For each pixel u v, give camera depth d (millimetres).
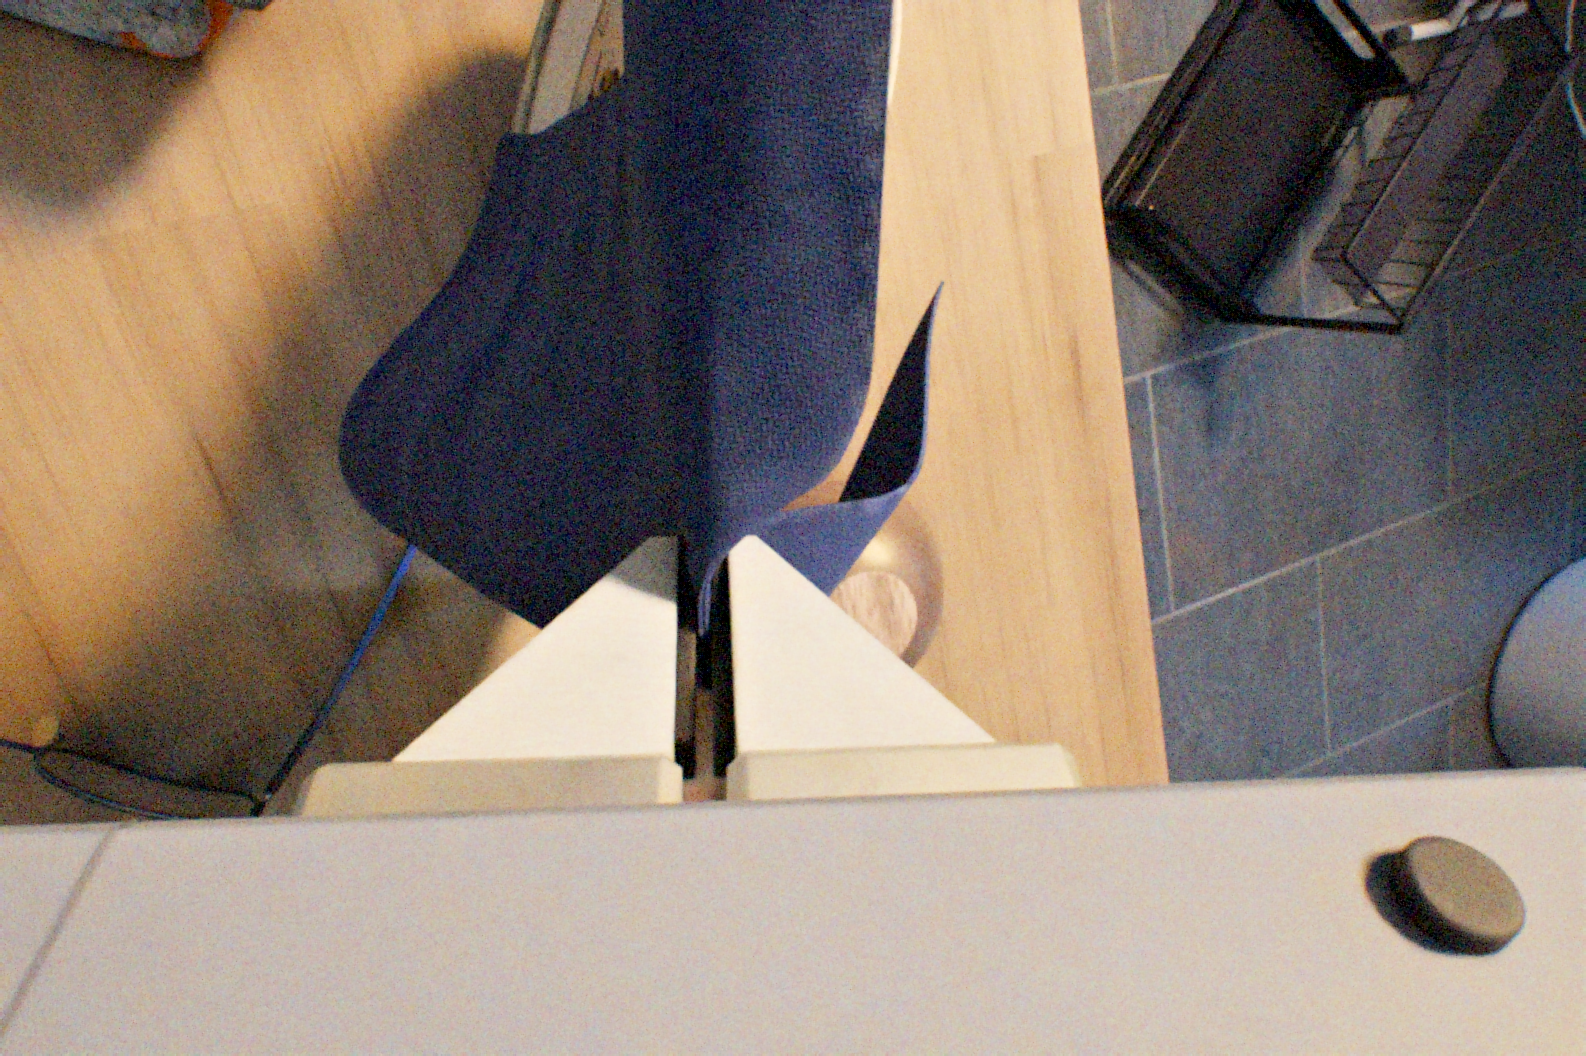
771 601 101
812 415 95
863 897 50
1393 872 53
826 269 92
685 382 98
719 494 96
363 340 273
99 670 270
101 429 257
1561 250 1704
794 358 94
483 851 51
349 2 254
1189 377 1501
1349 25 1450
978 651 368
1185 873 52
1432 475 1726
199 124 249
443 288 248
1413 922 51
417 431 210
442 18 262
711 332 96
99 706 272
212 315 260
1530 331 1724
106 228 248
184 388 261
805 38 91
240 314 262
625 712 86
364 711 297
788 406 94
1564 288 1728
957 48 311
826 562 117
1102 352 355
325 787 74
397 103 263
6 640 261
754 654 94
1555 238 1692
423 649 298
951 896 50
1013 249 334
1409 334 1630
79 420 255
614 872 50
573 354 168
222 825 51
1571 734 1765
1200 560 1592
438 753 80
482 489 178
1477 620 1857
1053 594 373
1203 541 1585
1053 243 339
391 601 287
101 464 259
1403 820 56
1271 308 1523
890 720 87
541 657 92
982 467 350
